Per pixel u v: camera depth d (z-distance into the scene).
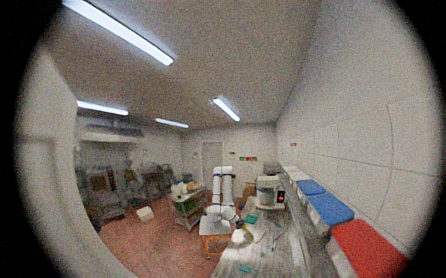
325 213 0.155
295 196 0.463
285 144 1.589
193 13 0.153
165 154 3.089
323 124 0.430
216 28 0.281
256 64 0.612
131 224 0.756
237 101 1.386
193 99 1.238
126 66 0.305
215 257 0.698
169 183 3.012
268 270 0.202
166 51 0.371
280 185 1.096
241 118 2.348
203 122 2.651
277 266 0.216
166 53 0.389
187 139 3.804
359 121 0.131
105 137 0.757
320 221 0.162
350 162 0.184
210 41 0.380
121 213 0.770
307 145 0.696
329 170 0.346
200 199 1.922
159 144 2.855
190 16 0.168
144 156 2.234
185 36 0.299
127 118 1.395
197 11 0.146
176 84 0.819
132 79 0.482
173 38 0.285
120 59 0.209
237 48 0.454
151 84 0.685
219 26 0.267
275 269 0.194
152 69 0.491
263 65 0.613
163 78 0.662
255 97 1.237
